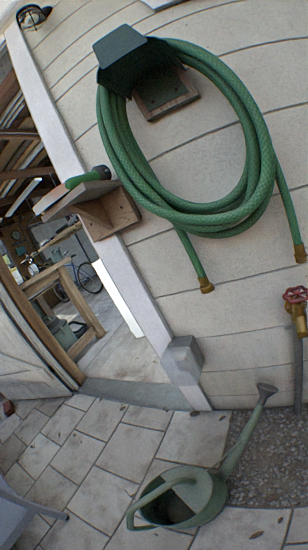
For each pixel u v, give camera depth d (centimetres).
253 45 19.4
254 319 52.9
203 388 76.2
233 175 38.1
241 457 54.6
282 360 55.8
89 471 67.2
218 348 62.6
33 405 131.4
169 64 26.0
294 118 26.6
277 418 63.0
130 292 61.7
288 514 24.2
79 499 51.0
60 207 38.3
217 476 45.7
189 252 45.4
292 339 51.1
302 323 34.2
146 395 108.0
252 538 20.9
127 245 56.5
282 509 27.2
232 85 20.4
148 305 61.6
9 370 126.5
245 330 55.6
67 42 27.2
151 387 112.9
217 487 36.6
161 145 39.9
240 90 20.2
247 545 18.9
